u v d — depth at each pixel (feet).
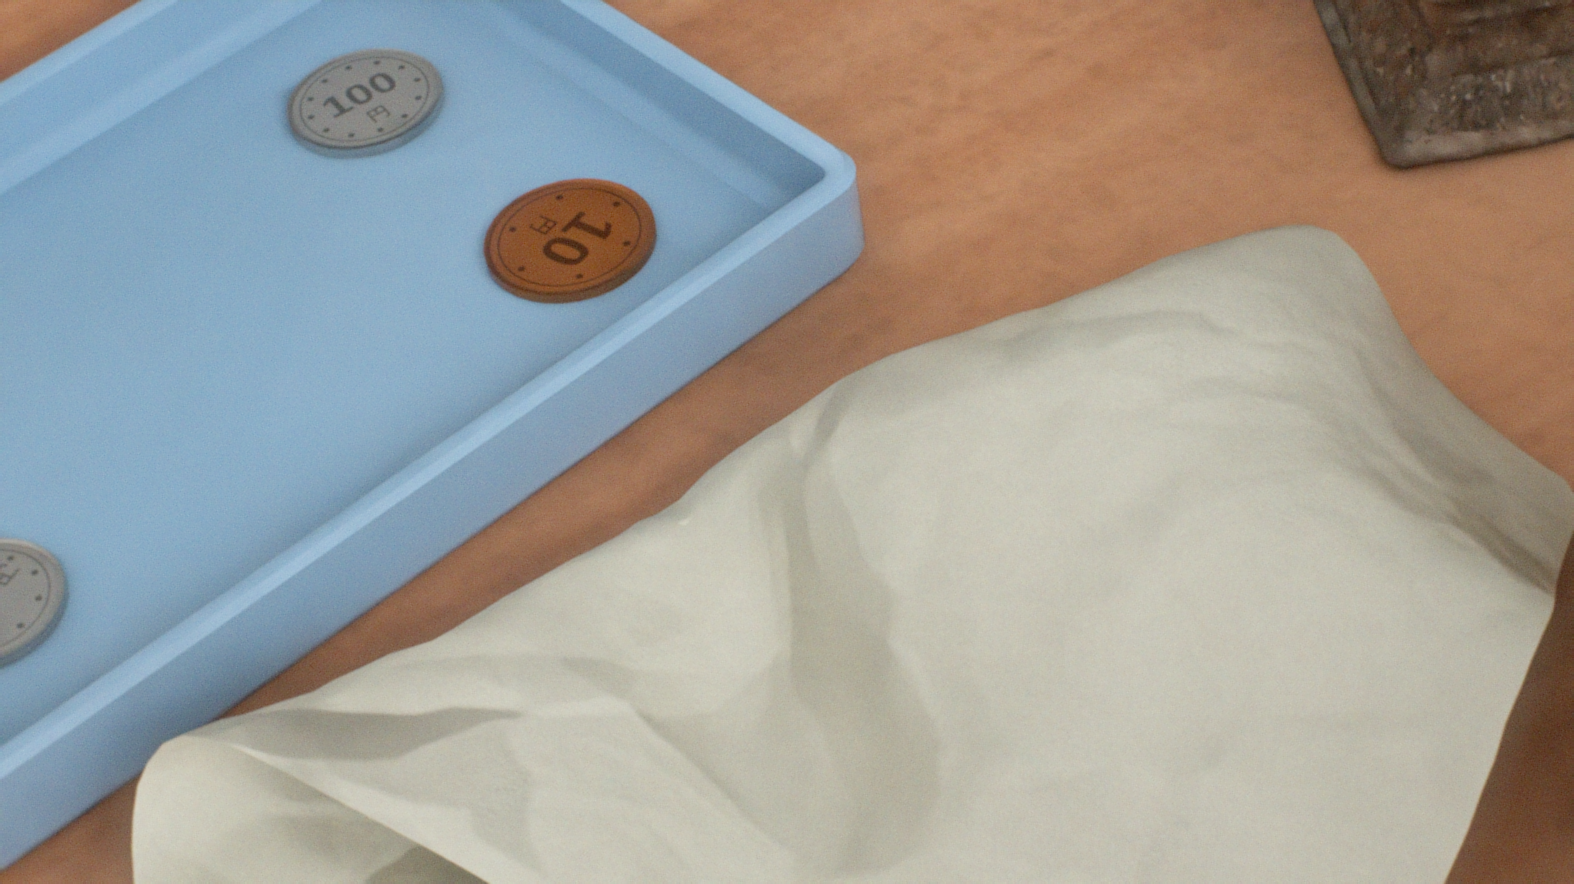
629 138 1.411
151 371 1.339
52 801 1.162
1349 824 1.029
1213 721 1.055
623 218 1.365
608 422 1.279
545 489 1.278
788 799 1.127
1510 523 1.138
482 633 1.149
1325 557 1.067
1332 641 1.055
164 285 1.378
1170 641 1.072
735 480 1.210
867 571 1.140
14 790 1.146
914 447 1.144
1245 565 1.072
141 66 1.470
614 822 1.084
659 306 1.270
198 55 1.487
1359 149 1.366
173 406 1.321
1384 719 1.042
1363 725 1.043
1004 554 1.109
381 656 1.224
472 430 1.232
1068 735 1.068
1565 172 1.339
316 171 1.421
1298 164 1.364
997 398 1.133
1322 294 1.167
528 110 1.434
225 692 1.199
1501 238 1.315
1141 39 1.438
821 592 1.156
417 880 1.102
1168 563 1.082
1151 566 1.084
